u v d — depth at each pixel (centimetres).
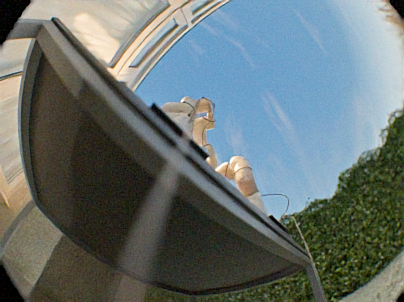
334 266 149.1
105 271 65.0
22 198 34.3
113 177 29.3
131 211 34.7
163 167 22.1
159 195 7.0
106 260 63.9
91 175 29.4
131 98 21.6
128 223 37.9
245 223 28.6
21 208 30.3
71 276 39.4
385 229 99.8
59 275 31.6
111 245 50.1
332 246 187.2
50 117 21.3
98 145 25.4
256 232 30.6
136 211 34.5
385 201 129.8
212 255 45.8
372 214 147.2
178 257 48.0
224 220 28.0
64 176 30.6
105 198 33.1
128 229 39.8
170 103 62.2
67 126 22.9
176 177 23.0
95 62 17.6
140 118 22.3
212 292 82.4
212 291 83.3
